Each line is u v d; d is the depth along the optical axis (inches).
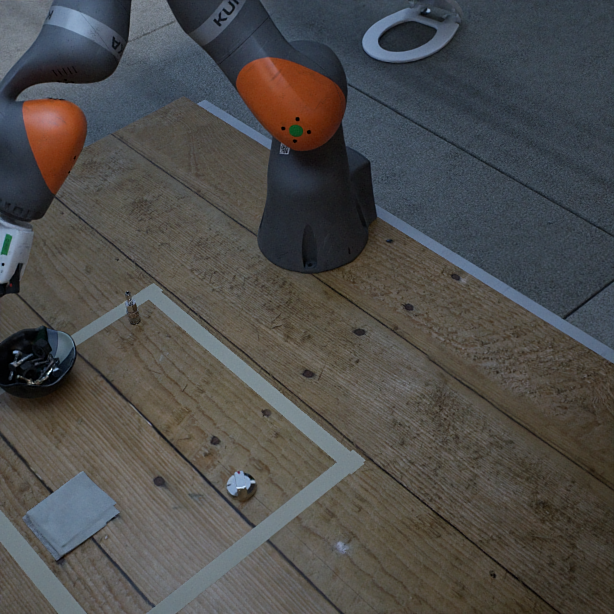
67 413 68.62
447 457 63.89
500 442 64.49
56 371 69.15
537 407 66.41
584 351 69.80
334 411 67.26
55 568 59.74
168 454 65.48
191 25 64.98
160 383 70.11
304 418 66.97
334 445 65.15
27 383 68.12
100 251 81.07
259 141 91.28
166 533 61.05
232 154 89.84
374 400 67.74
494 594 56.70
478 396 67.42
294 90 65.92
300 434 66.01
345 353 71.10
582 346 70.15
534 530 59.57
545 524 59.83
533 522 59.98
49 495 63.12
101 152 91.37
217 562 59.33
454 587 57.17
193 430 66.83
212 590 58.01
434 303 74.24
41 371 70.47
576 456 63.31
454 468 63.23
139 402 68.94
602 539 58.84
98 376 70.97
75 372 71.40
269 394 68.72
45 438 67.12
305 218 75.00
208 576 58.68
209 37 65.41
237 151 90.14
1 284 63.96
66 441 66.82
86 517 61.87
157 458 65.30
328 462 64.19
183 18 64.69
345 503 61.82
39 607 57.91
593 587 56.62
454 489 62.07
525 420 65.67
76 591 58.52
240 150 90.22
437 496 61.77
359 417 66.74
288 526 60.86
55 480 64.51
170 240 81.54
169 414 67.98
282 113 66.52
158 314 75.24
